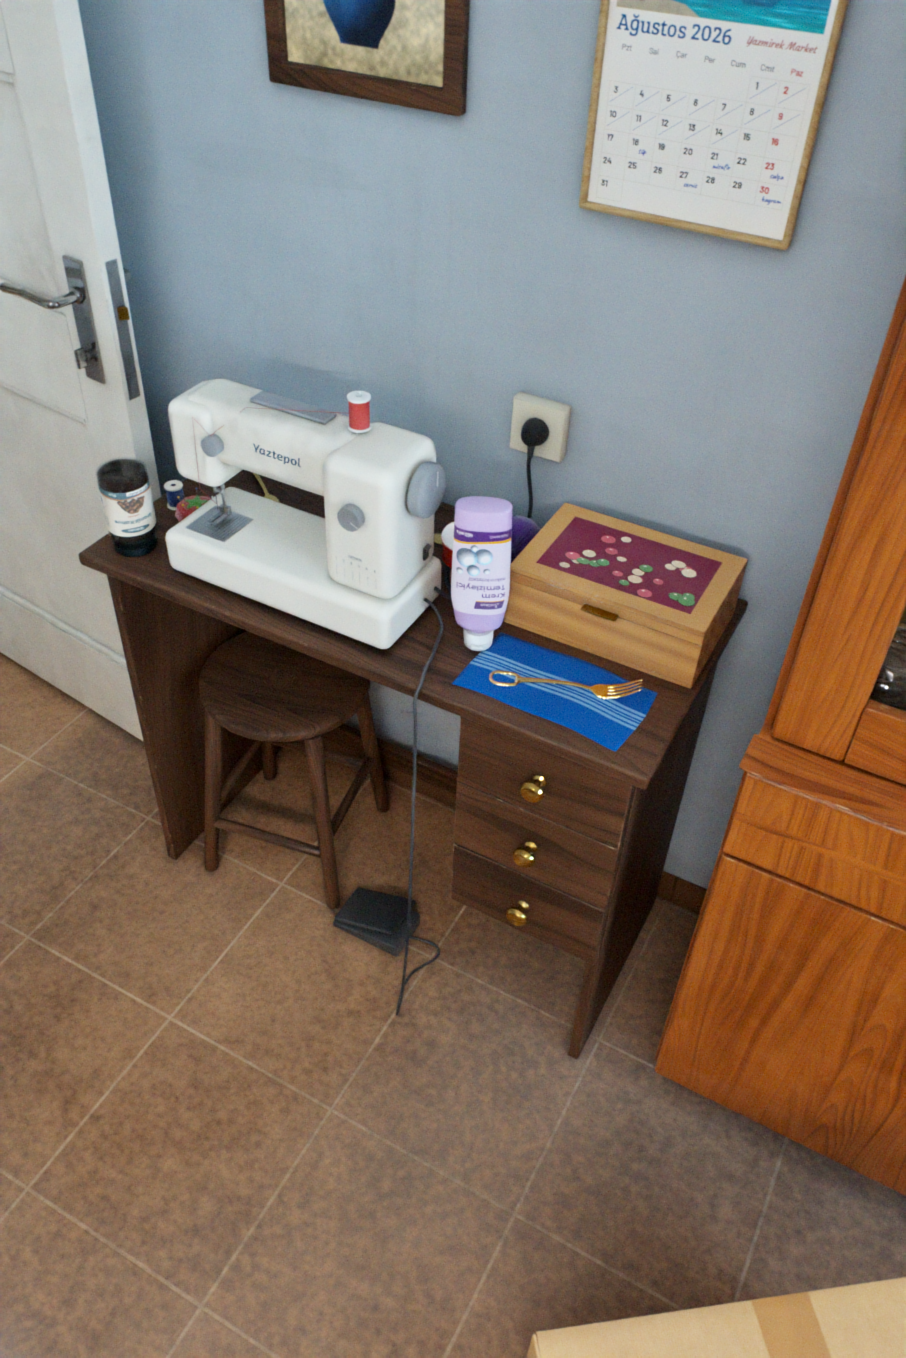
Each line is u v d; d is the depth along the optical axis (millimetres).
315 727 1782
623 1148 1710
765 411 1417
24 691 2464
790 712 1240
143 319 1870
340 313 1659
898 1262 1594
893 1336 1052
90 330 1651
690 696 1419
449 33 1316
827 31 1134
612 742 1348
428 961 1952
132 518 1565
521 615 1501
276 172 1569
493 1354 1486
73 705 2434
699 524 1564
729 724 1753
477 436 1667
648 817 1568
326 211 1566
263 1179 1655
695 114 1243
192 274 1758
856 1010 1388
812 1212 1645
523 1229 1612
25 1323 1496
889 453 1011
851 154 1196
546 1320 1520
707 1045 1590
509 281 1488
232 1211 1618
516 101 1342
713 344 1399
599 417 1543
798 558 1518
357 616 1435
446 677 1432
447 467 1731
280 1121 1725
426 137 1427
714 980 1495
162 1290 1533
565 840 1471
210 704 1814
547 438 1579
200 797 2114
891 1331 1056
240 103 1533
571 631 1473
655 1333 1048
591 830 1432
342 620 1454
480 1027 1862
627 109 1276
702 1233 1616
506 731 1377
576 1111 1753
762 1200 1656
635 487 1581
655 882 1958
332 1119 1730
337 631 1475
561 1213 1631
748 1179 1679
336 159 1510
